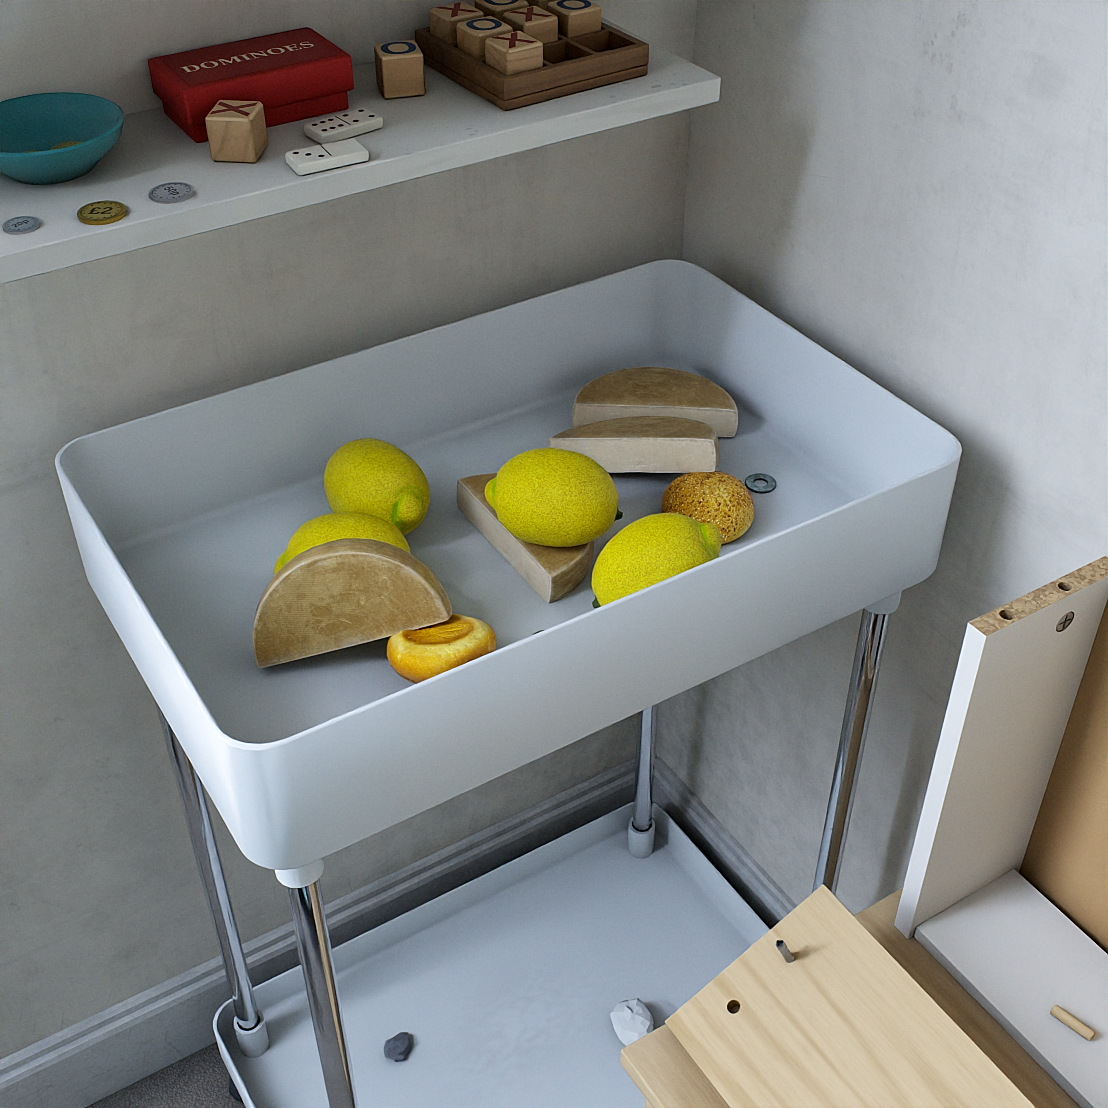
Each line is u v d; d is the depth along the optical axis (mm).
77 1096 1472
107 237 823
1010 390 1001
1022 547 1045
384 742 822
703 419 1177
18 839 1257
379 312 1155
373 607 948
